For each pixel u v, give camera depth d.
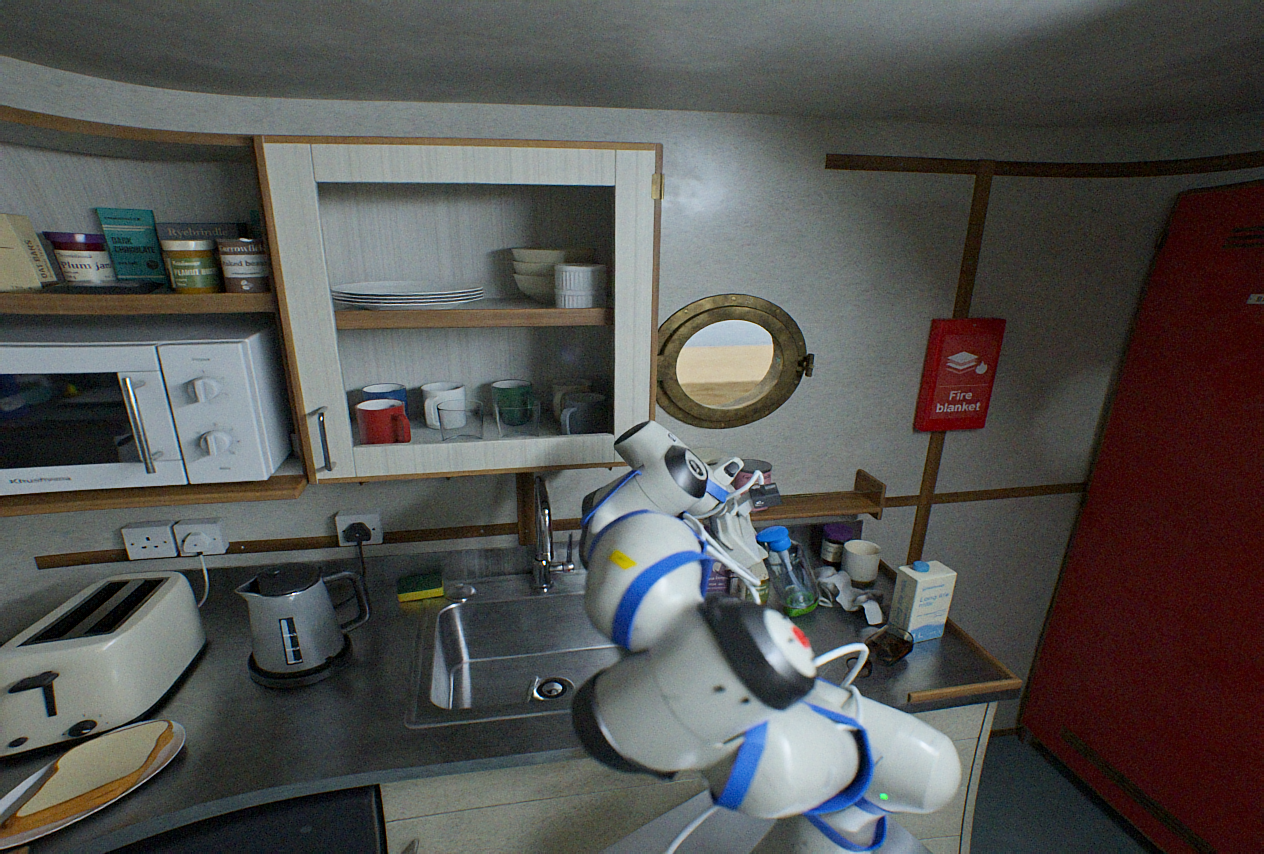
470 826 1.171
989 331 1.599
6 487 0.997
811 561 1.715
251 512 1.475
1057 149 1.513
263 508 1.477
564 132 1.317
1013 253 1.585
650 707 0.554
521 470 1.172
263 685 1.233
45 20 0.905
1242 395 1.475
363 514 1.482
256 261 1.050
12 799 1.044
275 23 0.764
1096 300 1.673
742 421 1.603
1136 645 1.746
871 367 1.624
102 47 0.968
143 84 1.162
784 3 0.665
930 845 1.419
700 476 0.932
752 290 1.501
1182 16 0.818
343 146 0.948
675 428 1.588
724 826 1.012
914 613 1.345
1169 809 1.779
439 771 1.064
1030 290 1.629
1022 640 2.061
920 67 0.930
